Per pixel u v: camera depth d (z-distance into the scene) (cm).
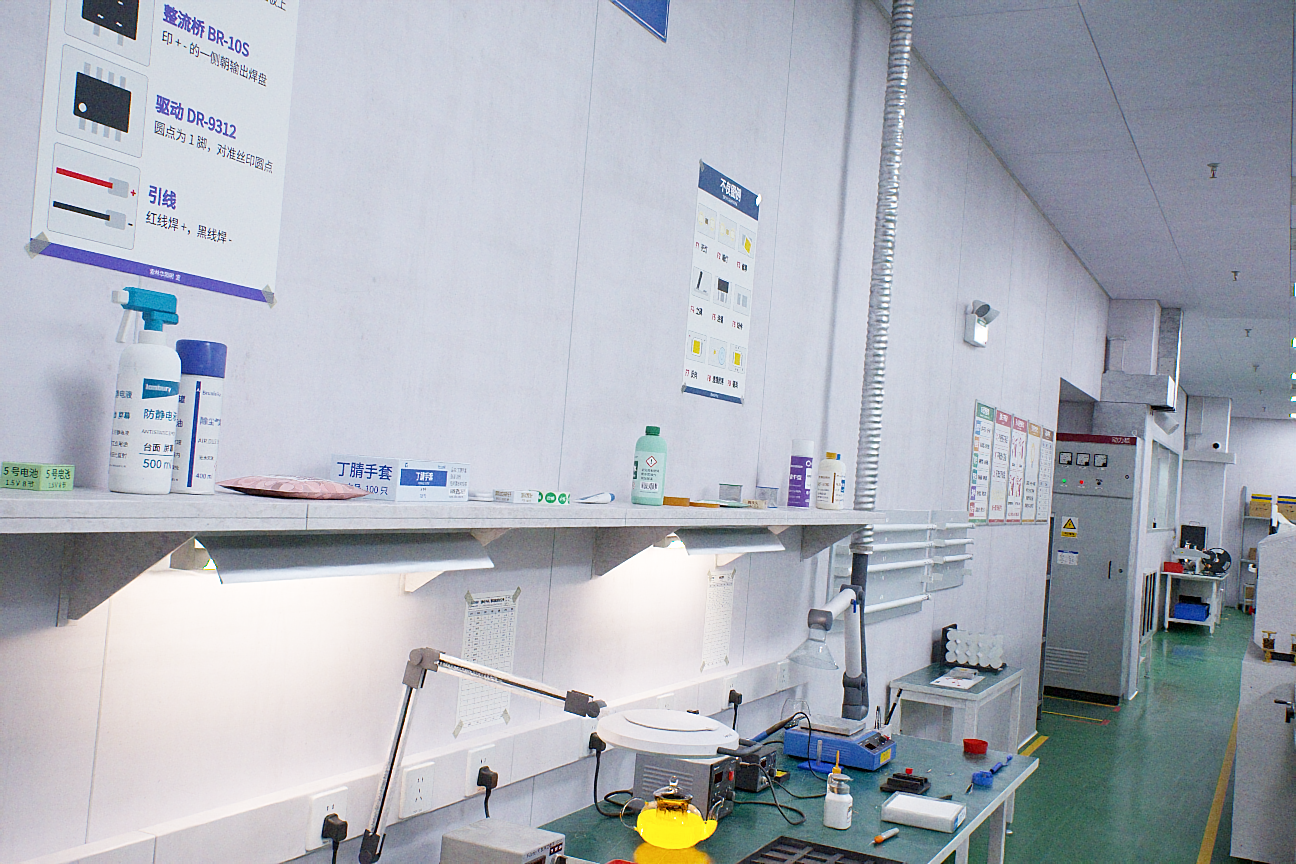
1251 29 449.0
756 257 367.9
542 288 264.8
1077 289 899.4
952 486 600.8
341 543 186.0
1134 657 1053.9
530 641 268.9
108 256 168.3
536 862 224.6
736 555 352.3
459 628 245.3
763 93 365.1
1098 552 1003.5
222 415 187.8
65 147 161.6
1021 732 804.0
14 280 156.5
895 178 423.4
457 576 243.6
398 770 215.6
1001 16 453.8
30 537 160.6
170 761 183.1
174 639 182.3
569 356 276.2
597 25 278.6
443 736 242.8
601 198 284.7
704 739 186.0
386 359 220.7
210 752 189.8
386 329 220.2
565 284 273.0
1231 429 2199.3
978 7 447.0
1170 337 1071.3
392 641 227.0
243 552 167.4
